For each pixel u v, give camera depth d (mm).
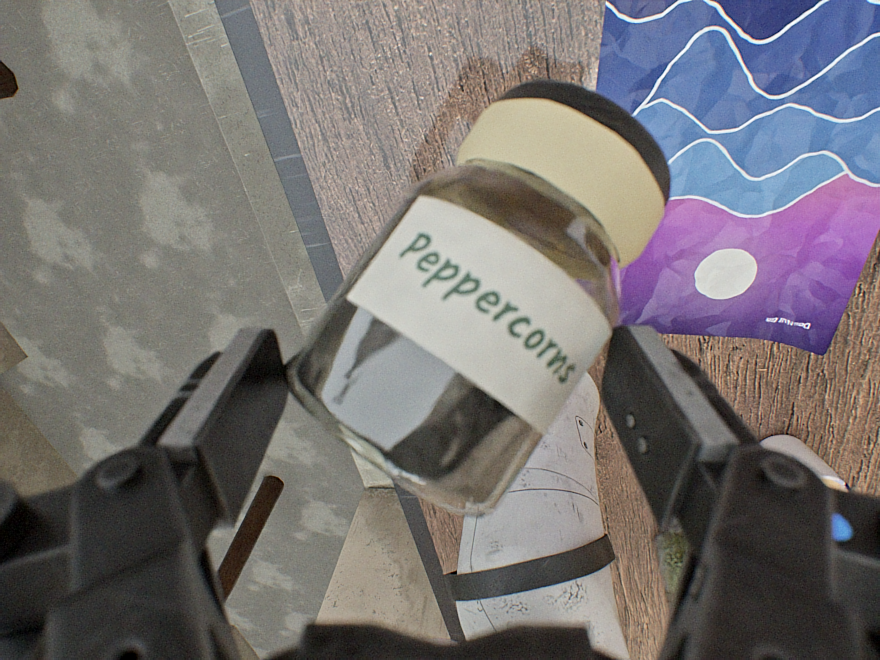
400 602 1419
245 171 1251
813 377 426
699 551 72
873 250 361
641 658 726
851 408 436
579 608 283
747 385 443
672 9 307
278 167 417
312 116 385
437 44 342
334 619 1417
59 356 6484
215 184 4677
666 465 79
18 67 4412
